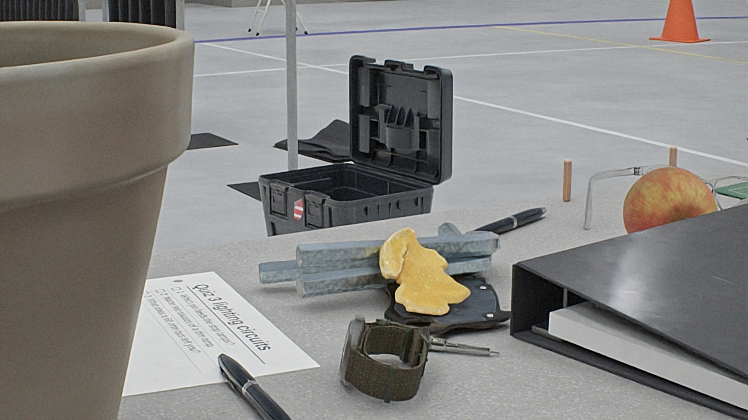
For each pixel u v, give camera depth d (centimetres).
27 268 41.1
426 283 79.0
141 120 42.9
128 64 41.6
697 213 88.8
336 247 81.3
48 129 39.1
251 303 82.3
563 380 68.1
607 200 112.2
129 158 42.5
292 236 99.7
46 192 39.6
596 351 70.6
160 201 48.8
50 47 57.8
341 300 82.9
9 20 820.9
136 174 43.2
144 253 47.8
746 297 71.2
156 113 43.8
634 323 71.3
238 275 88.8
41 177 39.3
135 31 54.5
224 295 83.9
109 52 56.0
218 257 93.6
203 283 86.6
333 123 552.3
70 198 41.2
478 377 68.7
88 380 46.1
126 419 62.7
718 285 72.7
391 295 81.3
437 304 77.3
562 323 72.5
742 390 62.2
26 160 38.8
